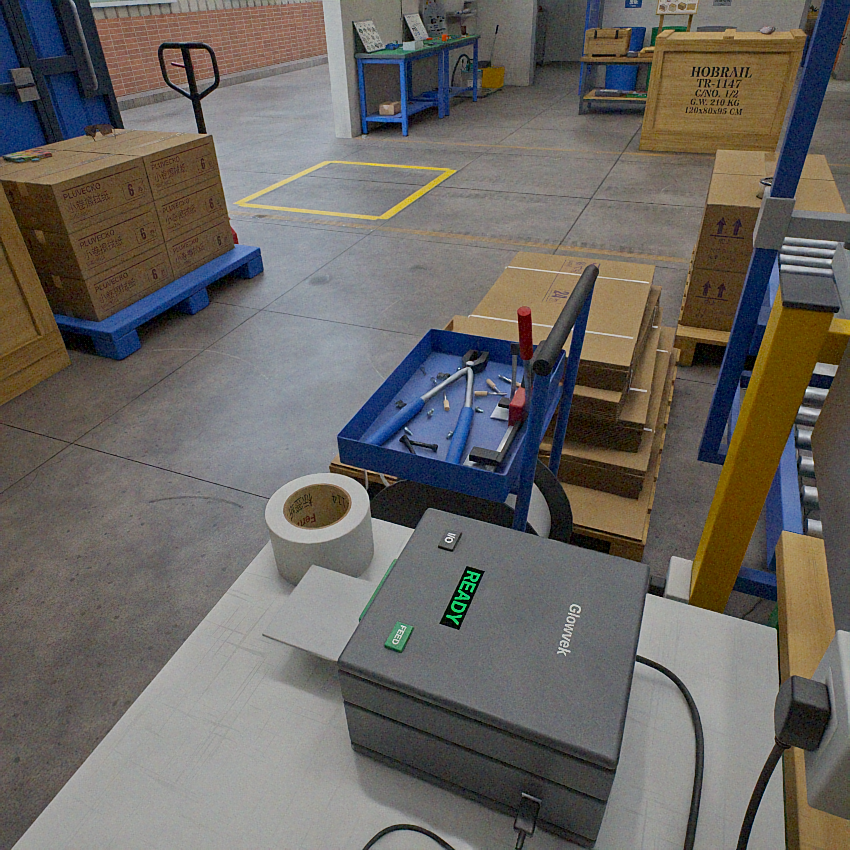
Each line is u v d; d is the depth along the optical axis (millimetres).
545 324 2004
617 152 6180
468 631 536
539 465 1348
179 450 2426
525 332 1004
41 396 2781
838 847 636
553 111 8119
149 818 556
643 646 682
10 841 1325
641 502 1883
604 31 7314
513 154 6247
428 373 1379
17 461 2400
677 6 7324
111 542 2033
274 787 574
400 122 7822
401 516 1347
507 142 6702
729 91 5727
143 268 3211
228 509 2144
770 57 5486
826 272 1881
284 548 730
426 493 1279
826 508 648
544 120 7641
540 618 544
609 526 1805
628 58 7304
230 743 609
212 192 3558
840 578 563
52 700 1586
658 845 527
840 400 680
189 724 626
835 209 2420
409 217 4702
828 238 1496
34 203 2761
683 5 7301
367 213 4815
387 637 533
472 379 1315
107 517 2130
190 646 700
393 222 4617
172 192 3288
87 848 538
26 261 2701
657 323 2363
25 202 2780
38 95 3654
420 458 1050
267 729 619
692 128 5992
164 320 3377
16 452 2447
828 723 421
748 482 819
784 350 713
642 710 623
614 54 7653
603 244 4113
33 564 1965
